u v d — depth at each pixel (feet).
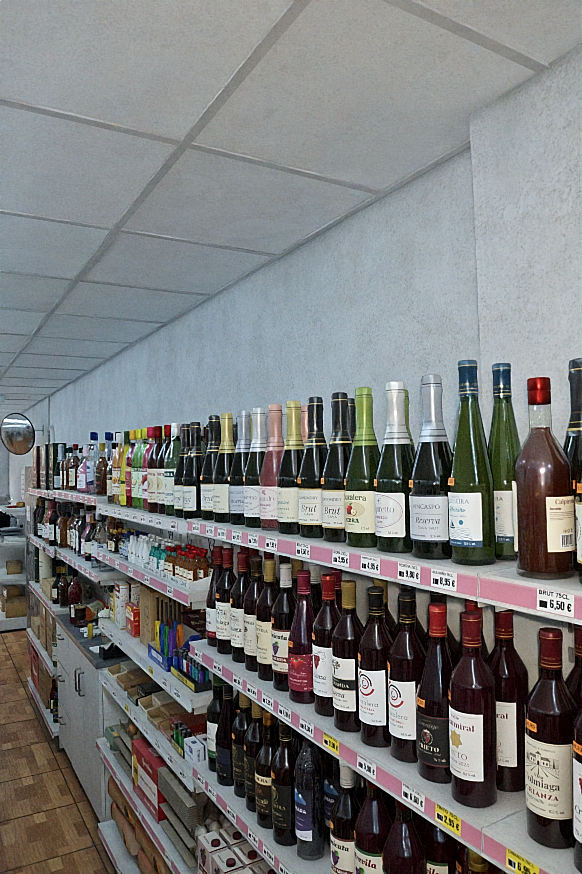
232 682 5.391
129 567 8.151
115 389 13.751
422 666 3.662
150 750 7.722
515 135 3.994
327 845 4.810
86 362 14.639
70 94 4.000
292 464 4.808
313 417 4.628
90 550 11.037
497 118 4.121
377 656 3.855
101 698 9.728
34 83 3.863
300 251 6.962
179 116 4.310
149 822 7.222
